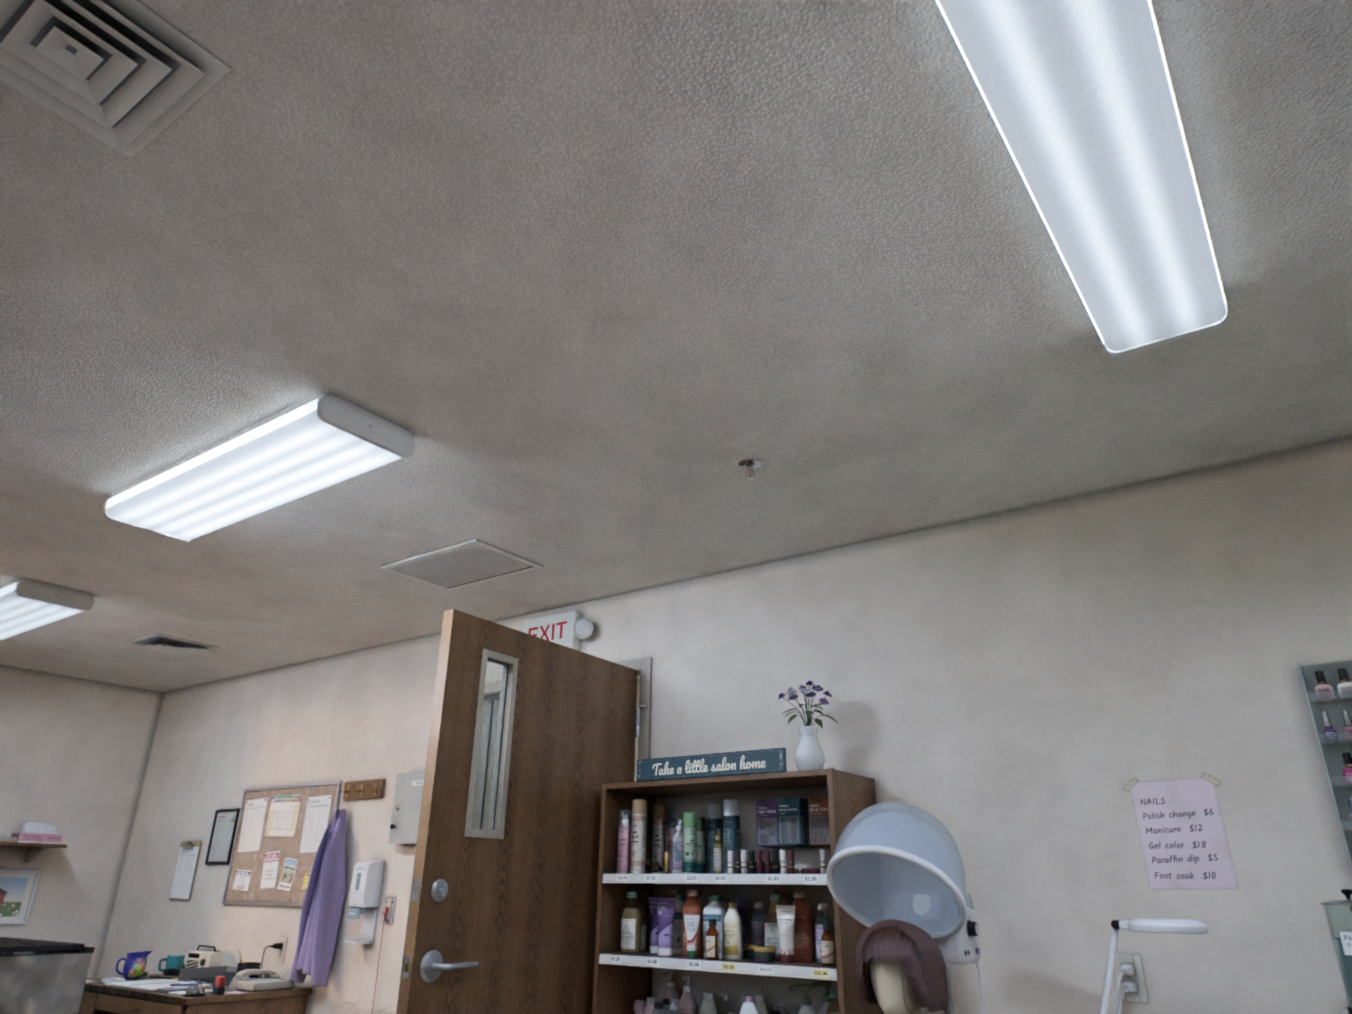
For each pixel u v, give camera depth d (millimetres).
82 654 5084
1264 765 2374
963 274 1866
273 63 1408
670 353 2155
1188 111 1471
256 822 4937
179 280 1918
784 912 2785
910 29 1338
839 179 1622
